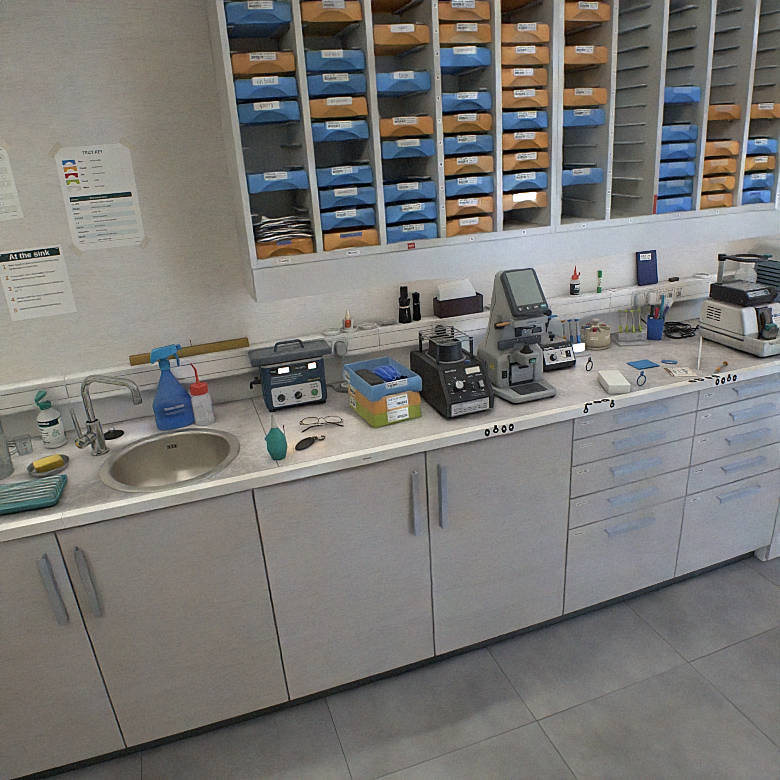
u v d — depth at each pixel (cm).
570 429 197.1
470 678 213.7
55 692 169.8
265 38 183.5
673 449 215.0
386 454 176.1
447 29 176.0
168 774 185.7
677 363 223.0
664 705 196.7
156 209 191.4
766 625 224.6
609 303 249.1
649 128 209.9
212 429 195.9
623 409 201.5
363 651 200.1
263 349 207.8
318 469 170.8
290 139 192.0
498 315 201.3
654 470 215.3
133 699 178.6
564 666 215.4
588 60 193.6
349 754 189.0
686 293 260.1
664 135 209.6
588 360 220.1
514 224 214.5
